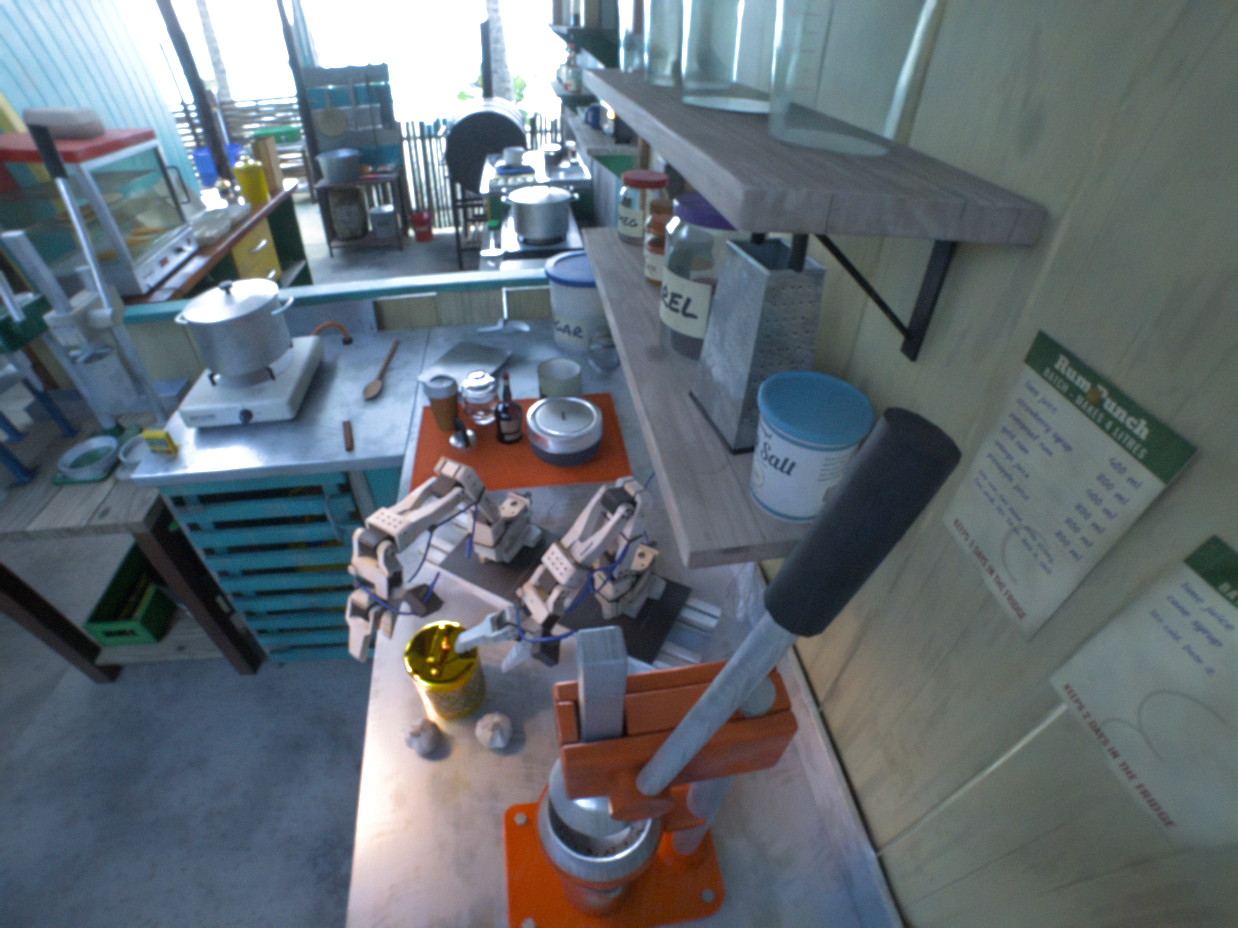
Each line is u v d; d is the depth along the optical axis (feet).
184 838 4.410
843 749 2.264
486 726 2.467
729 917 2.005
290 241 10.129
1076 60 1.024
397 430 4.288
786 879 2.113
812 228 1.076
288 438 4.174
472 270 14.019
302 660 5.615
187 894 4.115
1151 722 0.969
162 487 3.954
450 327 5.546
